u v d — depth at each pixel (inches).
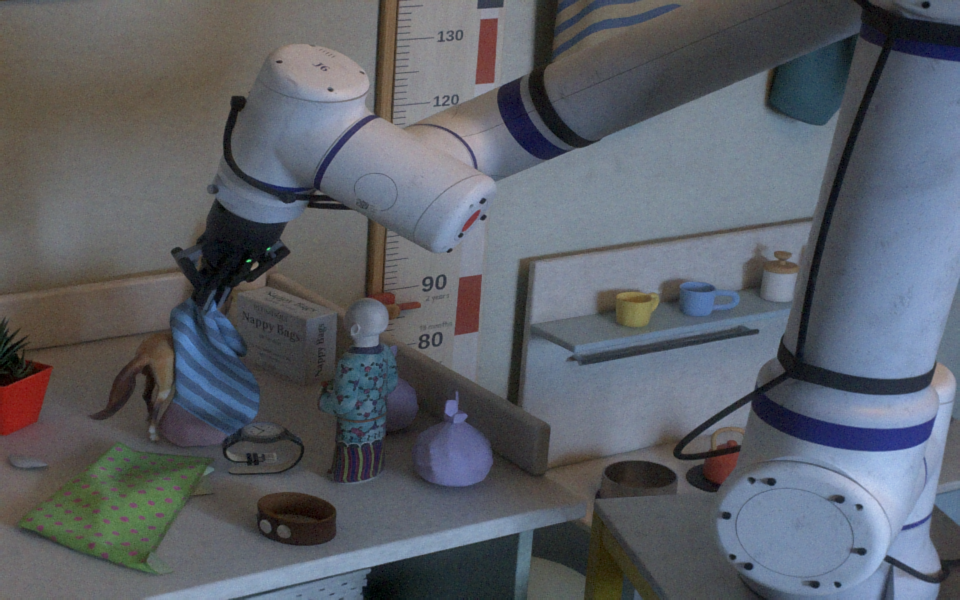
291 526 72.32
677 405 115.54
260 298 89.08
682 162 110.08
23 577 69.11
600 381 111.36
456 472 77.13
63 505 74.01
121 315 92.53
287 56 70.93
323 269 99.83
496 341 108.05
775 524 67.78
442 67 98.06
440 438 77.55
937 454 74.25
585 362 108.43
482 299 105.57
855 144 62.98
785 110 110.49
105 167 90.87
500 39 99.27
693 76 70.54
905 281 63.92
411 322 103.59
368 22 95.33
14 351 80.79
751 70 70.33
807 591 68.32
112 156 90.84
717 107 109.81
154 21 89.21
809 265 65.78
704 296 108.54
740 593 77.62
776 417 67.20
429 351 105.05
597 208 108.07
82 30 87.51
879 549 66.74
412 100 97.90
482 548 83.03
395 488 77.91
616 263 108.35
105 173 91.00
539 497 77.73
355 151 70.63
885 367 65.40
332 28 94.38
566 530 107.70
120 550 70.37
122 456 79.07
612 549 83.71
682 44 70.06
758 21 68.61
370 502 76.53
